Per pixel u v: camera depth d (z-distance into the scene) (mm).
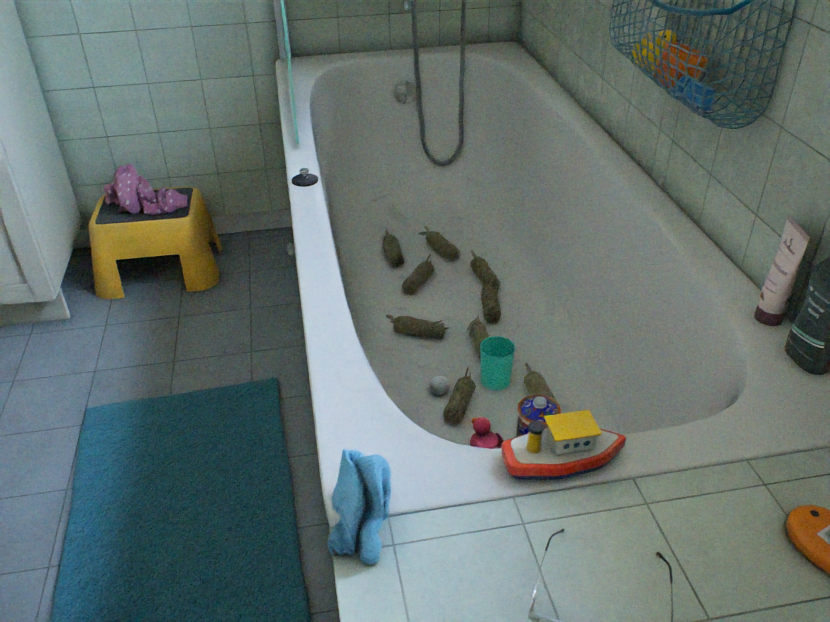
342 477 832
